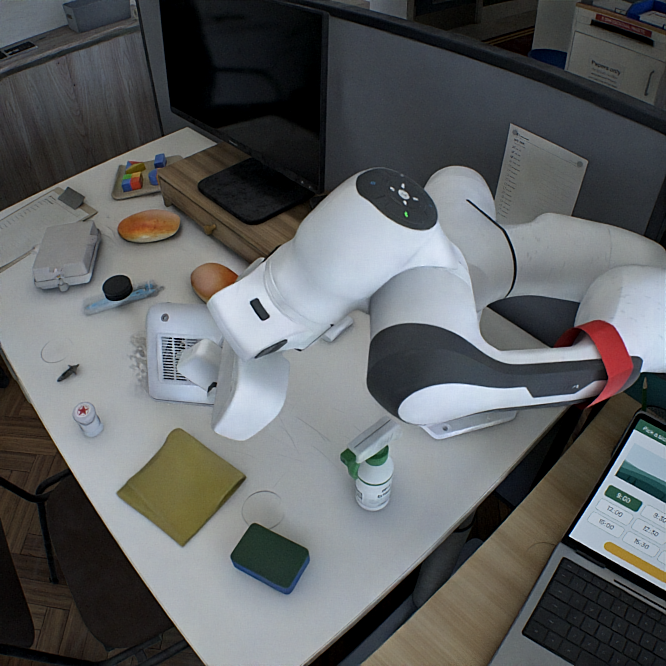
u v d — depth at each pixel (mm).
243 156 1367
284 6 838
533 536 775
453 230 660
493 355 451
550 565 726
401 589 1431
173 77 1206
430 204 452
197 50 1083
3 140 2361
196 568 767
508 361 453
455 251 504
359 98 1131
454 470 871
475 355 436
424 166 1095
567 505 806
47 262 1164
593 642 645
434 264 482
